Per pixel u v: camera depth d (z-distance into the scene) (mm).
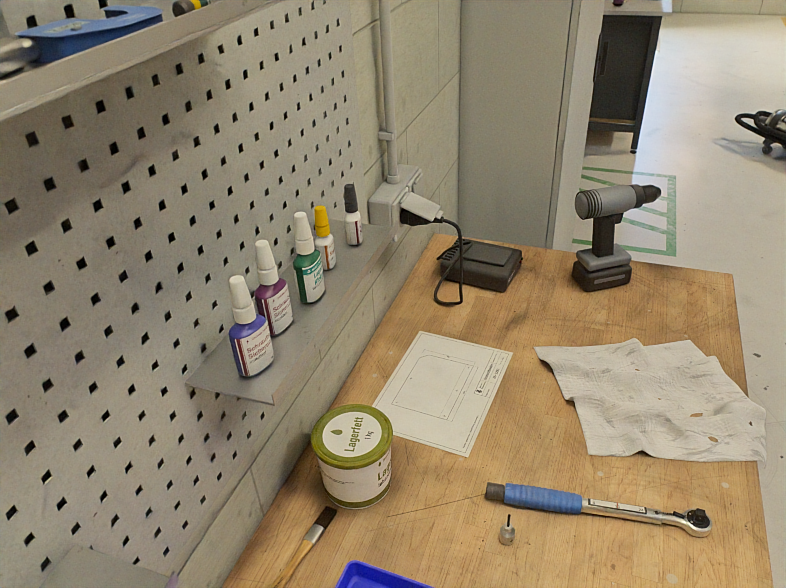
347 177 1062
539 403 1188
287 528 993
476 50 1664
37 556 556
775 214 3478
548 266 1569
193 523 786
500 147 1793
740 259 3130
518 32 1603
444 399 1207
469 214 1951
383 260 1368
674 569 908
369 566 890
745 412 1124
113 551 651
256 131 776
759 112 4132
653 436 1108
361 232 940
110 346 599
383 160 1268
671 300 1431
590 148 4336
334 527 990
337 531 984
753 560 913
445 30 1525
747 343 2616
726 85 5275
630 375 1198
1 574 522
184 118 646
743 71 5559
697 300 1426
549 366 1270
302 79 863
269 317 755
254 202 798
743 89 5174
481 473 1062
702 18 7207
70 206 528
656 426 1117
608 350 1296
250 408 875
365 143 1165
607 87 4095
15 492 522
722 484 1022
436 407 1191
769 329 2683
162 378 681
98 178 551
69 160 519
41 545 558
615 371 1217
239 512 936
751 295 2884
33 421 528
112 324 596
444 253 1547
